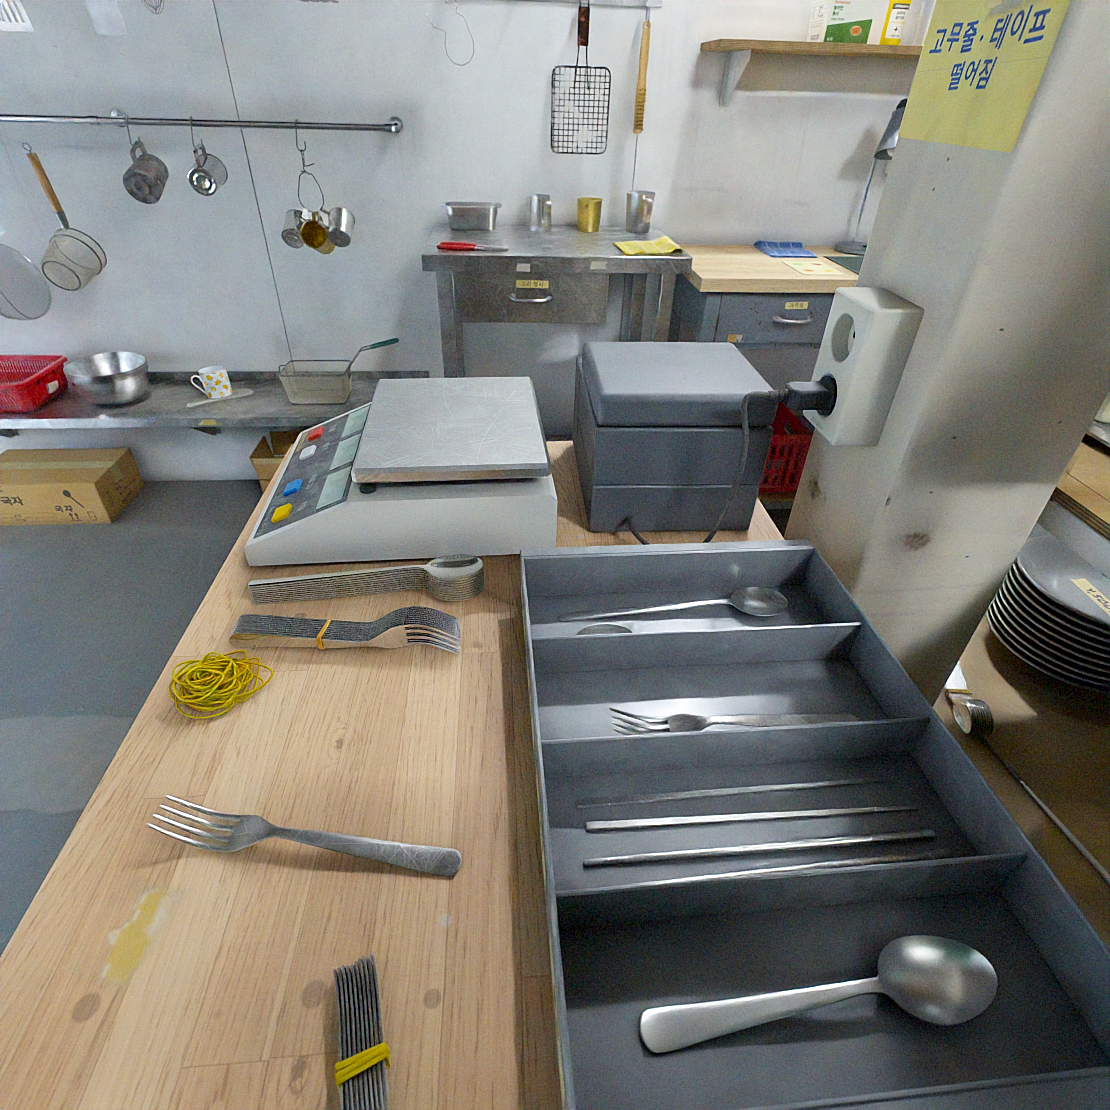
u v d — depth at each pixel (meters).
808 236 2.094
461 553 0.640
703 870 0.397
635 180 1.961
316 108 1.797
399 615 0.551
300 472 0.700
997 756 0.836
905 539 0.594
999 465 0.553
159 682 0.514
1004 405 0.519
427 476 0.595
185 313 2.087
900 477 0.553
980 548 0.607
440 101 1.809
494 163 1.907
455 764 0.459
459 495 0.607
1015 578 0.946
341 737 0.475
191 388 2.153
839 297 0.556
